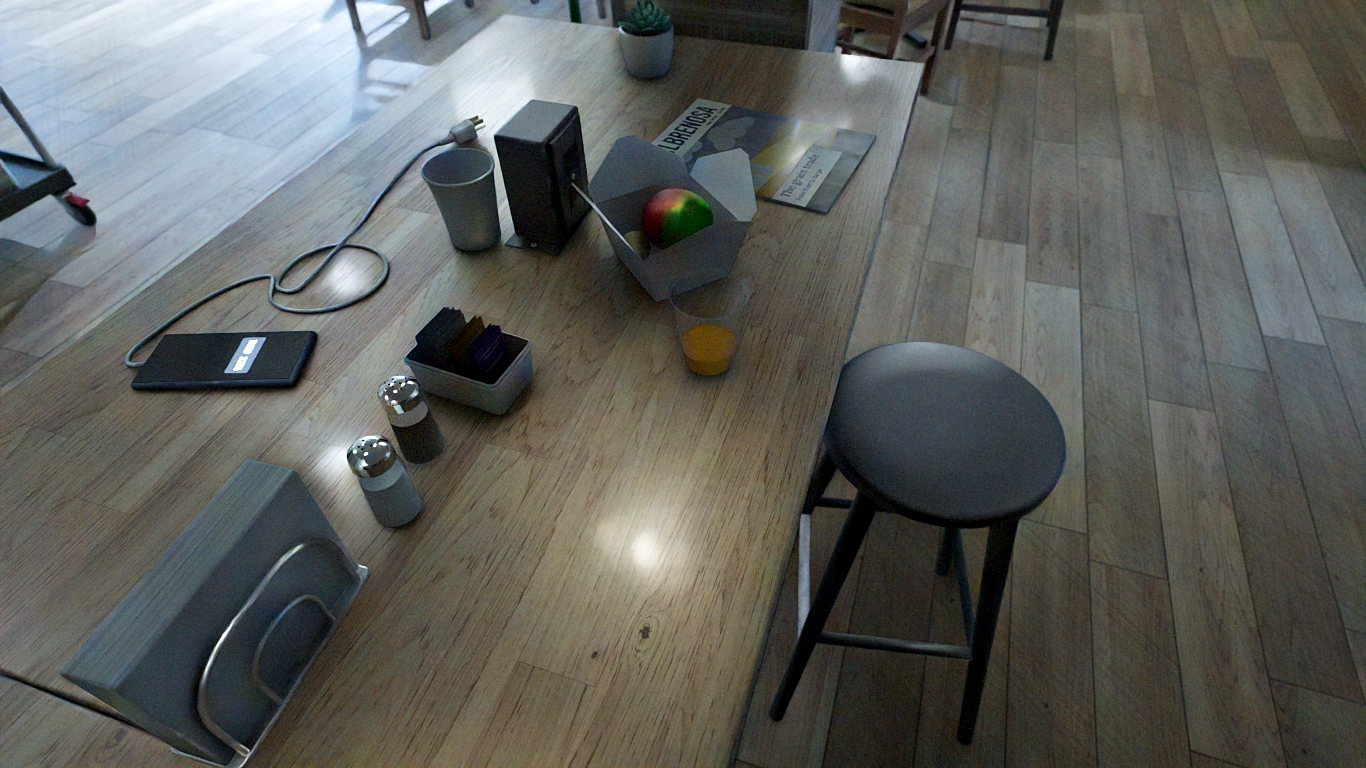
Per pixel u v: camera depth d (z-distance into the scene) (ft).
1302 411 6.285
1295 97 10.028
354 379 2.367
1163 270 7.608
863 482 3.151
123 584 1.885
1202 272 7.570
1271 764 4.434
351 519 2.002
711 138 3.353
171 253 8.151
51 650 1.772
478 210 2.703
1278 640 4.944
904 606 5.141
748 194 2.539
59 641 1.787
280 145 9.753
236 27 12.476
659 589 1.840
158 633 1.344
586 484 2.065
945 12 9.590
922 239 8.069
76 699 1.693
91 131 10.064
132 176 9.264
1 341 7.213
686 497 2.028
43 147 7.942
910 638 4.983
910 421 3.377
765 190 3.049
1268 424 6.196
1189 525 5.547
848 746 4.526
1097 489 5.782
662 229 2.608
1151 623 5.031
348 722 1.639
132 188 9.073
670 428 2.199
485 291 2.659
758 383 2.319
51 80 11.146
